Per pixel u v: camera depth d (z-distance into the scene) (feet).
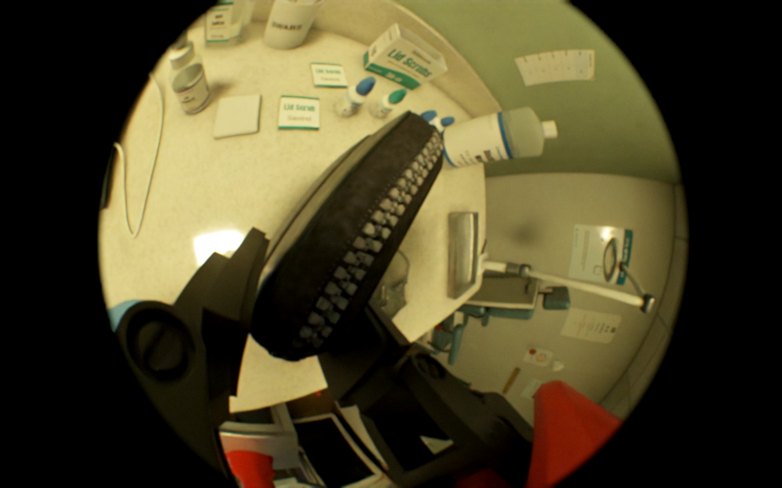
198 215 0.293
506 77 0.731
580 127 0.897
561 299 1.952
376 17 0.346
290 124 0.447
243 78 0.270
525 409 3.010
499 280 3.727
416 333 1.027
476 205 1.446
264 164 0.425
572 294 2.657
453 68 0.733
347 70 0.535
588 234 2.313
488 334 4.678
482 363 4.797
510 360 3.954
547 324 3.156
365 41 0.518
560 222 2.905
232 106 0.277
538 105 0.918
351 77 0.557
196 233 0.292
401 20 0.372
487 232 4.584
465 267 1.359
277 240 0.208
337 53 0.475
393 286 0.849
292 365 0.513
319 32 0.371
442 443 3.498
